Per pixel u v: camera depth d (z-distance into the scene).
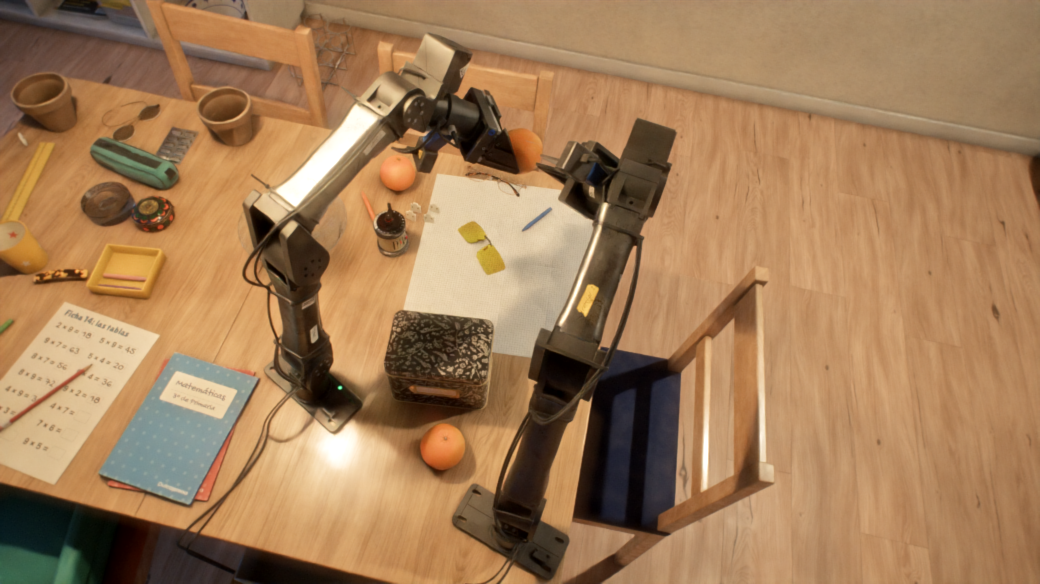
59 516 1.219
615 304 2.177
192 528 1.043
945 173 2.571
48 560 1.179
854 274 2.291
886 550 1.802
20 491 1.239
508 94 1.479
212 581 1.677
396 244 1.305
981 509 1.875
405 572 1.025
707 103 2.713
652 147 0.860
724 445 1.938
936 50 2.377
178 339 1.215
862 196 2.485
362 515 1.067
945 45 2.353
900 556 1.796
